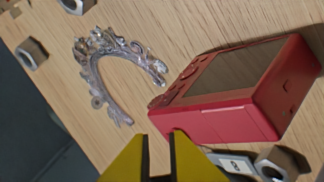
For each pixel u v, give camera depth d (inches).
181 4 14.13
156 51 16.20
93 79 19.75
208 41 14.43
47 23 19.18
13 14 18.67
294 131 14.66
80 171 77.98
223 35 13.91
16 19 20.44
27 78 85.36
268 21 12.64
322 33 11.89
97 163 24.82
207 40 14.43
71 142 87.44
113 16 16.39
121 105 19.76
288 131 14.82
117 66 18.14
